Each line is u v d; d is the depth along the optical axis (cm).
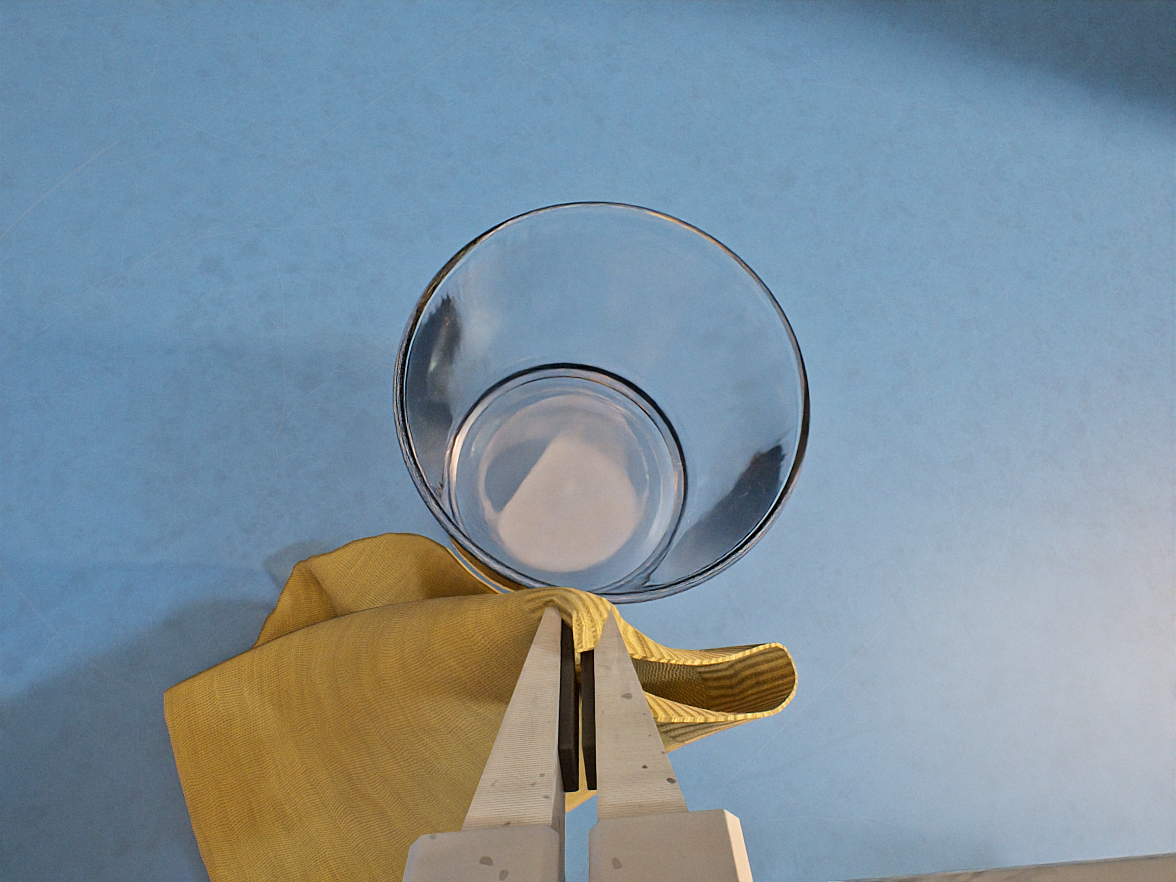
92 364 24.4
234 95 27.1
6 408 23.8
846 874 23.5
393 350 25.6
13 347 24.3
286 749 20.2
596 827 9.0
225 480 24.1
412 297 26.1
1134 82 31.8
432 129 27.7
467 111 28.0
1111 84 31.7
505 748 10.5
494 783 10.0
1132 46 32.3
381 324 25.8
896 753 24.5
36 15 26.9
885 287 28.3
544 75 28.7
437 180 27.2
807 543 25.7
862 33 30.8
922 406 27.4
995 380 27.9
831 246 28.4
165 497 23.8
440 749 16.9
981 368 28.0
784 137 29.3
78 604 22.8
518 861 8.6
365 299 25.9
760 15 30.5
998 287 28.8
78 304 24.8
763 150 29.0
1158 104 31.7
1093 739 25.3
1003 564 26.4
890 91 30.3
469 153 27.6
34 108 26.2
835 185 29.1
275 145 26.8
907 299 28.3
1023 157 30.3
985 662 25.5
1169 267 29.9
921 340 28.0
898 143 29.8
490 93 28.3
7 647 22.3
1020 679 25.5
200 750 21.0
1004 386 27.9
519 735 10.7
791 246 28.2
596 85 28.9
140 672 22.6
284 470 24.3
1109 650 26.1
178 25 27.5
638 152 28.4
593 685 11.8
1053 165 30.4
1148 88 31.8
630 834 8.8
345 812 19.7
